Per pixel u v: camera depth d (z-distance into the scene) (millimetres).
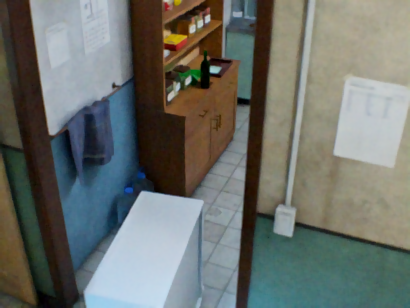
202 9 3877
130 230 2401
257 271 2102
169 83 3444
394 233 1754
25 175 2398
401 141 1579
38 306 2905
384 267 1840
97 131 2896
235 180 4119
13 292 2922
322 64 1560
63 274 2750
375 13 1420
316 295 2041
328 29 1499
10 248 2687
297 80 1620
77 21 2648
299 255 1971
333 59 1538
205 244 3439
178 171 3639
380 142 1608
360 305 1977
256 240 2019
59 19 2498
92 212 3242
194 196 3918
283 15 1532
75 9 2606
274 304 2162
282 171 1812
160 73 3291
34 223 2563
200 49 4359
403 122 1544
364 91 1547
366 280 1903
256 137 1771
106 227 3470
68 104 2742
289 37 1560
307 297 2066
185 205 2583
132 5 3123
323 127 1665
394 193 1678
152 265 2199
